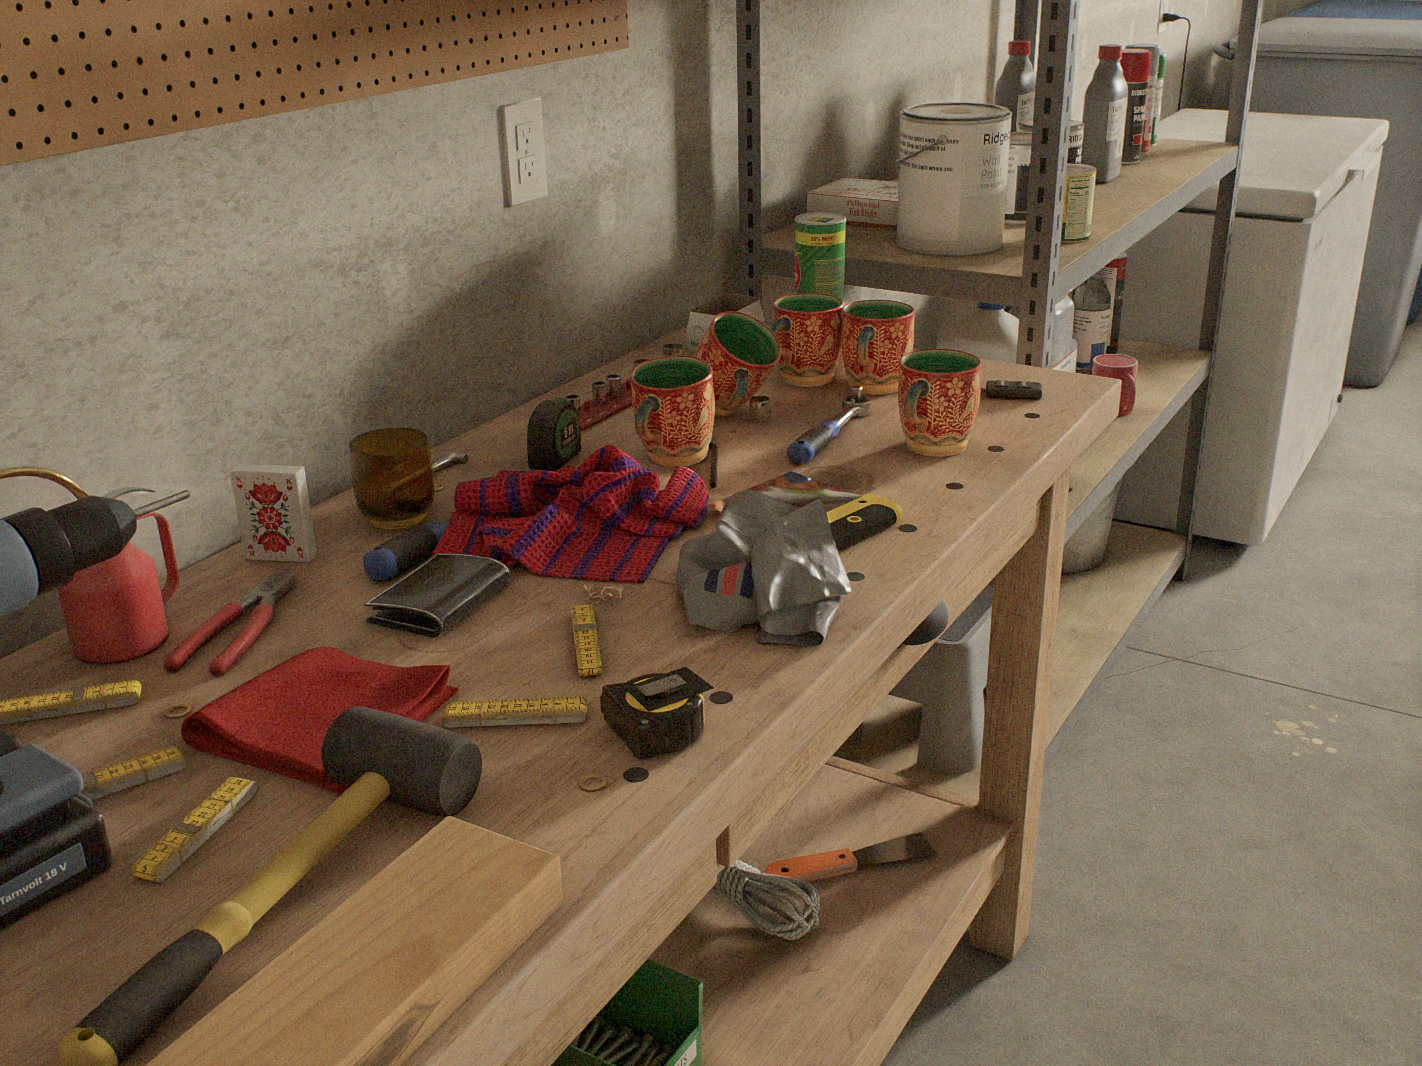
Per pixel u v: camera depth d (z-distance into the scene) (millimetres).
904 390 1538
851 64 2393
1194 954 2093
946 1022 1979
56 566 856
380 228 1516
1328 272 3303
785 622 1189
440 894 841
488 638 1203
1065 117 1822
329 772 983
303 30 1345
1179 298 3127
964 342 2341
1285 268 2989
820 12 2263
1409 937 2116
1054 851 2319
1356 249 3673
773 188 2244
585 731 1068
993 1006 2005
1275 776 2497
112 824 974
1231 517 3250
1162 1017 1980
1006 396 1719
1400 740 2591
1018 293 1929
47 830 893
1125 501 3370
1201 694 2750
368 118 1470
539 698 1088
